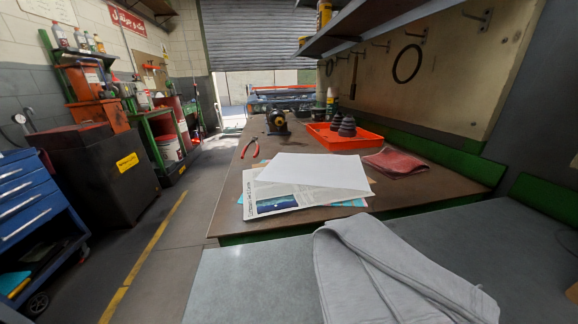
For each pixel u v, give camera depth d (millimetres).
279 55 4105
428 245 246
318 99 1422
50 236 1143
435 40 437
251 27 3757
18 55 1109
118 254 1219
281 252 246
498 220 281
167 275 1081
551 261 205
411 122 553
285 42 4014
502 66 312
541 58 277
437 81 450
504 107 342
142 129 2613
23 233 784
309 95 3692
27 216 812
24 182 816
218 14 3531
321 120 1133
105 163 1235
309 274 215
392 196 360
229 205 349
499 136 357
